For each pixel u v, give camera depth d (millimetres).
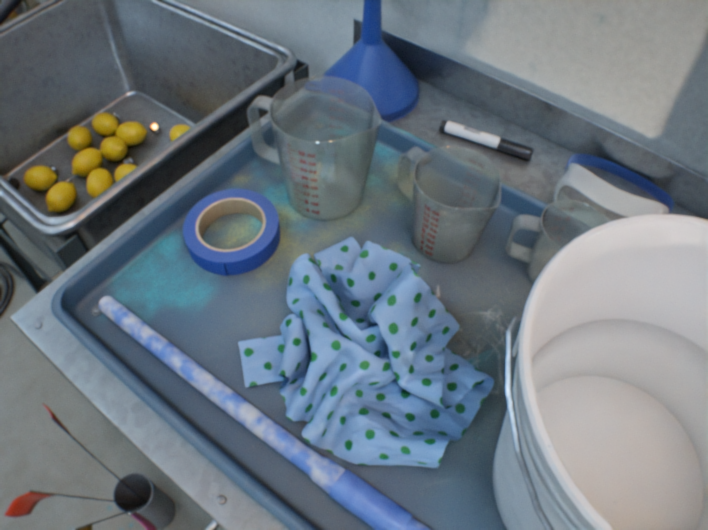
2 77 1050
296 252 656
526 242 671
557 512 320
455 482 502
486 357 579
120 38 1222
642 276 425
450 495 495
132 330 568
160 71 1214
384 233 675
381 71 779
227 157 708
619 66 689
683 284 423
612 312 458
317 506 488
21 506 947
